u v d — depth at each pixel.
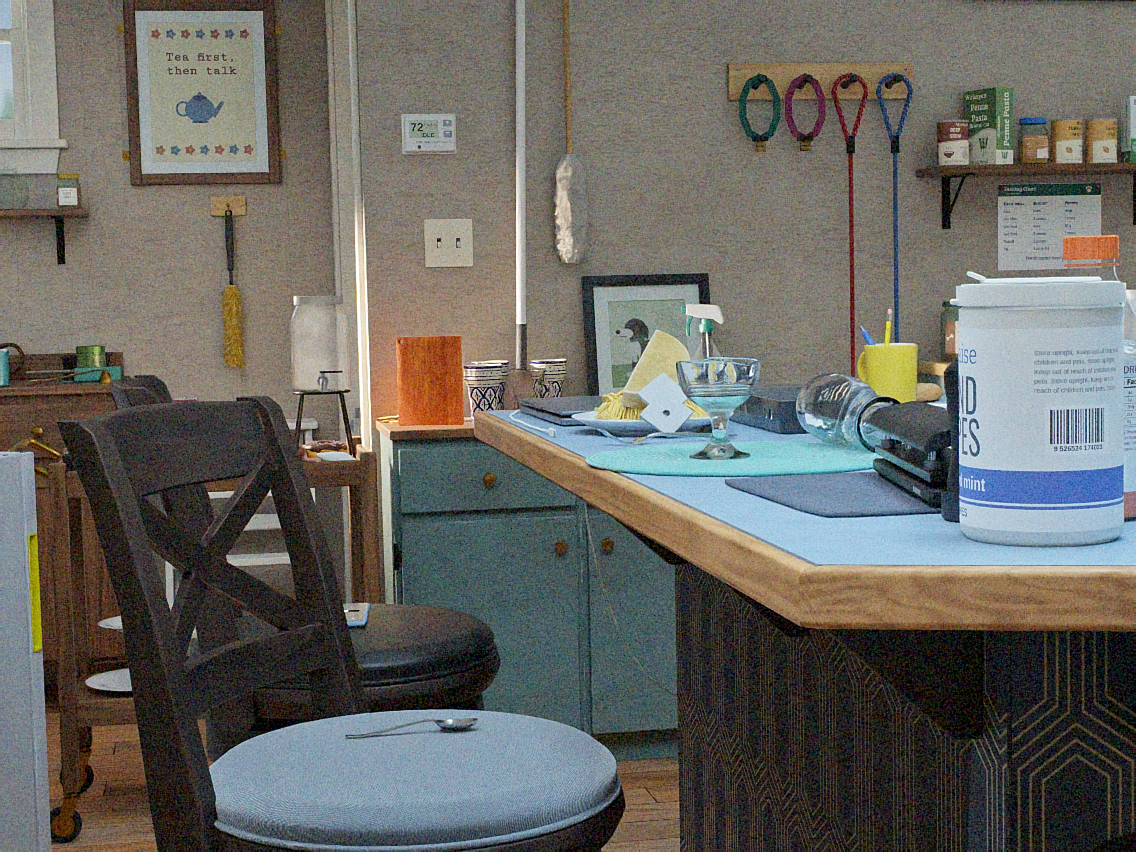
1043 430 1.411
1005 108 4.622
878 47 4.696
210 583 1.972
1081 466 1.414
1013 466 1.422
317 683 2.117
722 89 4.630
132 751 4.611
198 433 2.033
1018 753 1.789
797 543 1.471
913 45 4.712
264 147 5.406
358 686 2.123
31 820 3.211
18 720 3.169
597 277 4.582
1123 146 4.759
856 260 4.726
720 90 4.630
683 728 3.063
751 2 4.628
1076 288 1.401
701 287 4.629
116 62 5.325
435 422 4.320
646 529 1.827
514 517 4.280
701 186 4.639
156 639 1.782
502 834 1.734
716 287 4.665
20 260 5.317
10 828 3.141
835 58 4.677
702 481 1.926
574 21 4.551
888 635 1.816
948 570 1.332
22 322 5.331
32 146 5.257
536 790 1.770
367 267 4.503
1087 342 1.408
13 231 5.308
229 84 5.375
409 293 4.526
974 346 1.441
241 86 5.381
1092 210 4.829
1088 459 1.415
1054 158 4.674
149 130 5.344
